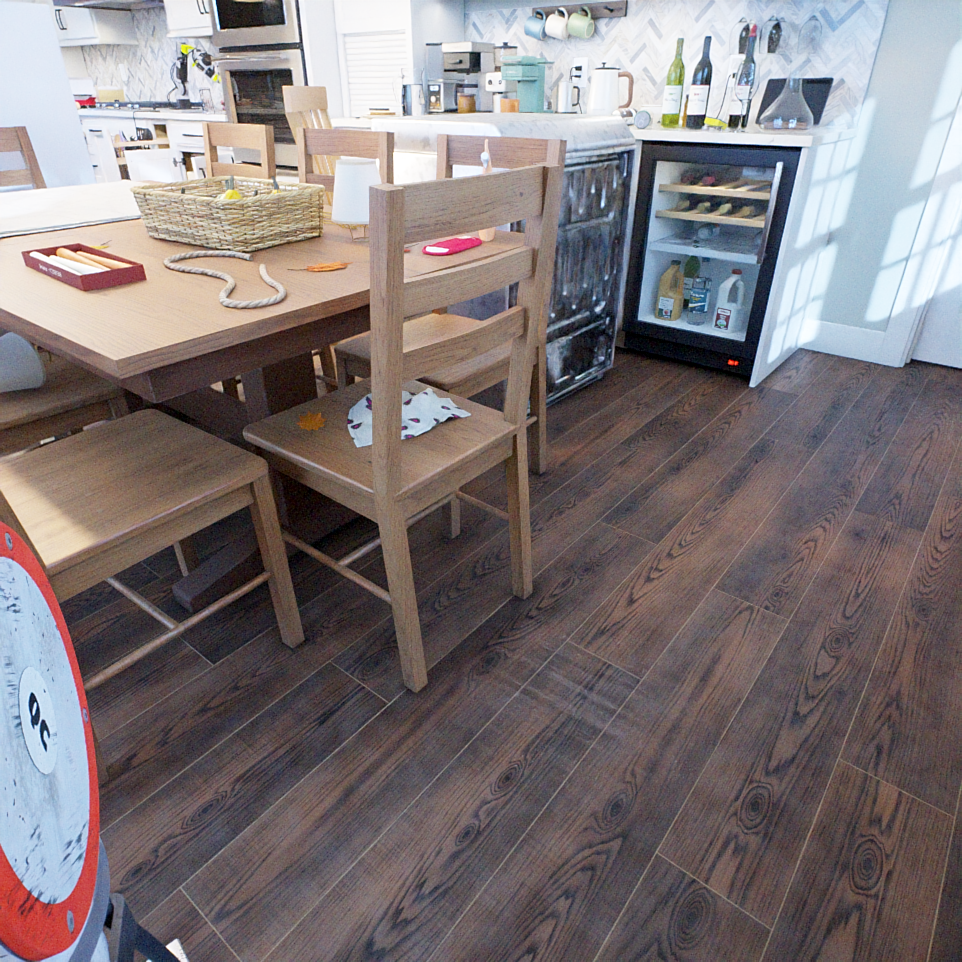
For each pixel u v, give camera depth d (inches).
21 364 57.81
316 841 42.56
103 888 8.53
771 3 104.78
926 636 58.20
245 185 64.84
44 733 7.36
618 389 105.82
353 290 44.85
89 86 223.88
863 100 102.35
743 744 48.72
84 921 7.25
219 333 37.54
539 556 68.29
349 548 69.58
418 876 40.65
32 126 95.05
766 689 53.15
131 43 210.63
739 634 58.48
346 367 71.57
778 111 103.21
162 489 45.67
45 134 96.54
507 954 36.98
